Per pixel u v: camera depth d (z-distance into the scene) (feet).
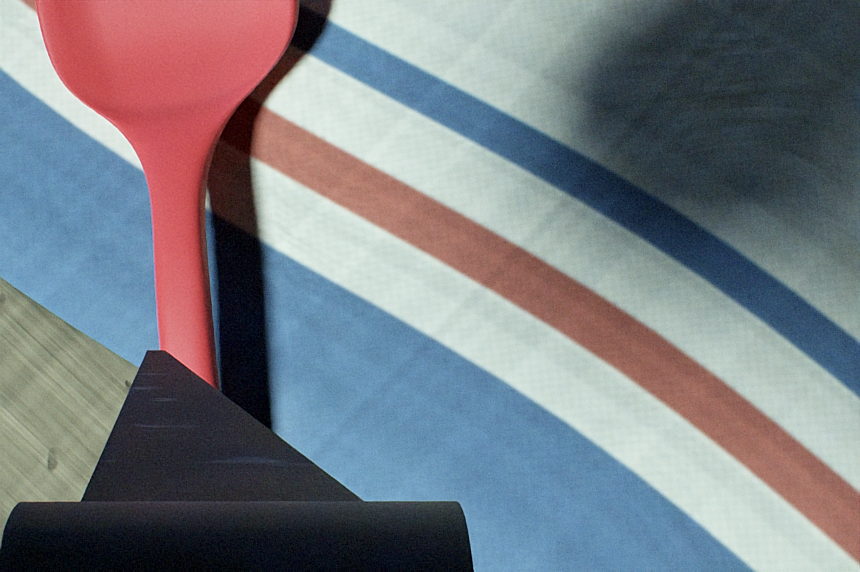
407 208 0.713
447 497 0.691
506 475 0.689
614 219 0.700
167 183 0.697
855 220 0.687
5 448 0.726
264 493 0.315
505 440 0.691
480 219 0.708
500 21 0.723
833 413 0.675
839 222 0.688
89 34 0.728
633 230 0.699
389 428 0.699
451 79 0.721
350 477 0.698
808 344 0.681
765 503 0.672
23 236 0.736
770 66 0.703
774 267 0.688
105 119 0.739
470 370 0.698
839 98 0.697
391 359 0.703
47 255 0.733
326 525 0.227
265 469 0.332
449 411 0.696
